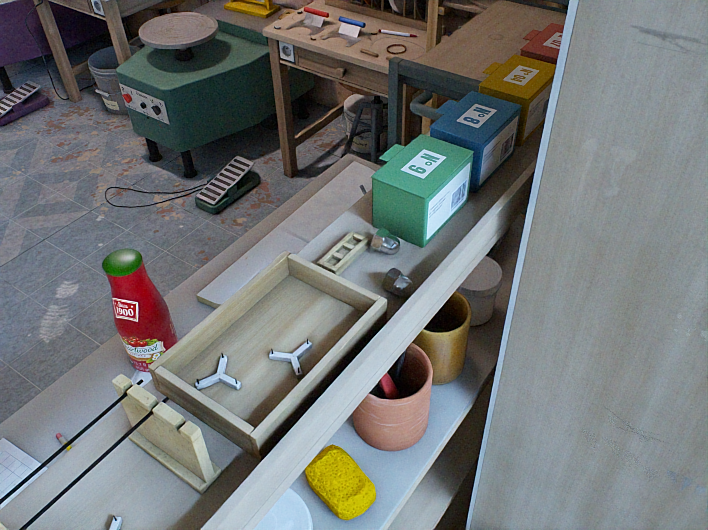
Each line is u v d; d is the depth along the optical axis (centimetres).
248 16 285.7
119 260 92.4
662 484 82.7
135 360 102.0
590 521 96.3
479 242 72.0
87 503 52.9
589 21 55.5
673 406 74.2
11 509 52.8
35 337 217.3
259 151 295.5
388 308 67.6
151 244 250.2
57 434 95.4
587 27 55.8
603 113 59.3
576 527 99.3
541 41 95.9
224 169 270.7
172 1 309.4
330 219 128.6
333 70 230.0
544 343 80.7
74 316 223.7
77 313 224.7
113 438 57.2
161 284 234.0
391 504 86.9
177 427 49.6
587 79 58.4
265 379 60.4
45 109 327.7
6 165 292.1
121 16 276.6
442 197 73.0
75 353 211.7
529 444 94.5
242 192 270.0
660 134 57.4
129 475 54.6
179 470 53.9
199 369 61.5
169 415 49.9
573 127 61.8
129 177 283.1
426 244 74.6
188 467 53.4
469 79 130.5
